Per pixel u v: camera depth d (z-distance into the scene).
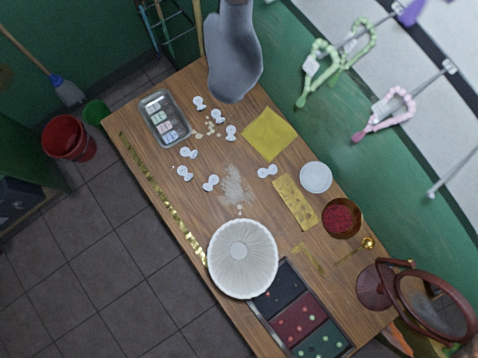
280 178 0.687
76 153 1.413
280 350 0.653
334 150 0.638
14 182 1.242
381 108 0.308
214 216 0.705
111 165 1.596
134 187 1.576
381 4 0.303
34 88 1.304
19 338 1.426
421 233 0.521
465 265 0.447
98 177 1.584
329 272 0.684
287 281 0.673
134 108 0.751
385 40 0.338
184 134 0.739
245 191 0.716
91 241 1.524
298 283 0.672
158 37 1.542
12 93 1.235
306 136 0.719
